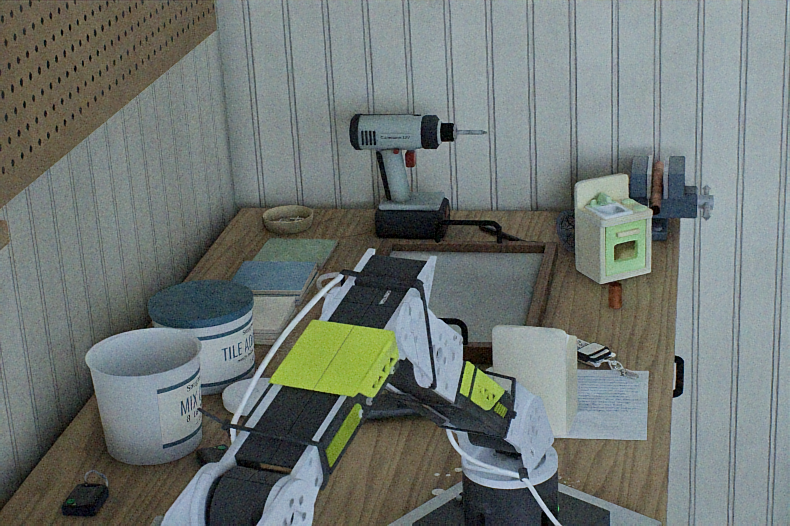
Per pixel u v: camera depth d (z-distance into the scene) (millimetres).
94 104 1951
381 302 1221
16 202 1784
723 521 2683
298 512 1075
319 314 2146
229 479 1073
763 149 2435
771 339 2547
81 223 1973
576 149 2489
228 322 1901
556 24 2421
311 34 2497
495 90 2477
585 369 1944
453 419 1437
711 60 2399
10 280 1772
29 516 1681
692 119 2438
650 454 1737
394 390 1341
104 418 1772
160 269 2266
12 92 1718
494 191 2539
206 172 2469
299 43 2506
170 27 2225
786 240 2482
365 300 1227
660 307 2108
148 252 2216
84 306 1988
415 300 1217
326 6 2476
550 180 2515
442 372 1282
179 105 2336
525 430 1483
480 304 2119
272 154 2584
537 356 1753
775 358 2557
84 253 1985
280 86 2539
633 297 2144
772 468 2630
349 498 1682
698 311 2552
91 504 1673
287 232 2443
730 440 2625
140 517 1667
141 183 2183
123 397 1736
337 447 1120
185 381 1753
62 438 1845
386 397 1867
